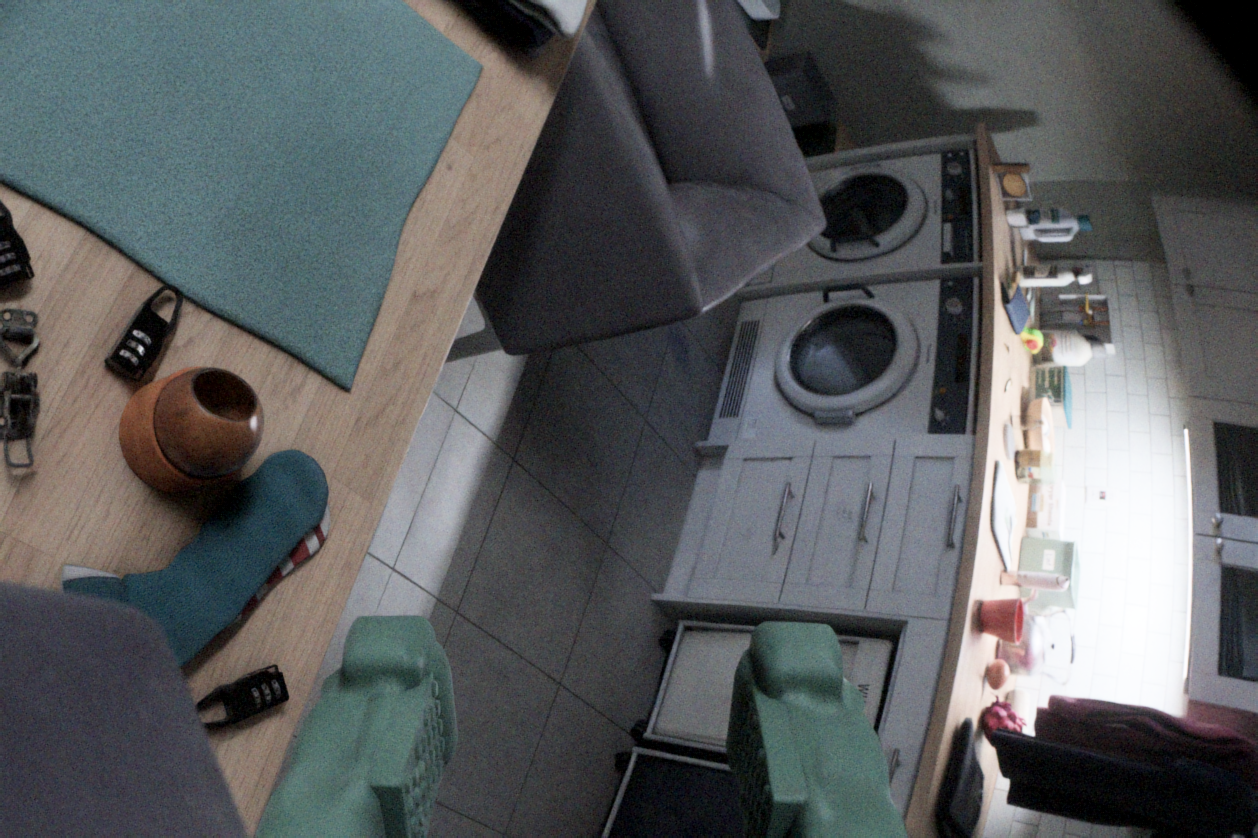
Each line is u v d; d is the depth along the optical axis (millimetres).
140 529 582
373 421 669
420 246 661
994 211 1655
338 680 160
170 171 529
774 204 1319
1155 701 1614
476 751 2064
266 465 609
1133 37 1074
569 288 1300
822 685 128
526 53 675
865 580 1845
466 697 2015
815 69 2177
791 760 121
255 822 677
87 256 517
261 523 610
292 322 606
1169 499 1633
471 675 2012
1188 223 1313
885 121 2264
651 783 2221
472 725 2041
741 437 2282
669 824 2135
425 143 636
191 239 550
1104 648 1764
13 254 479
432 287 675
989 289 1637
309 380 630
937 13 1632
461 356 1610
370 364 657
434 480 1851
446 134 645
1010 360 1726
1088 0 1089
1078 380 1910
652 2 1203
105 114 492
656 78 1302
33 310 507
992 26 1525
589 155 1087
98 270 524
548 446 2028
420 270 665
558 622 2148
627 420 2181
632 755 2284
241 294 579
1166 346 1636
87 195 501
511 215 1269
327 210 603
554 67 706
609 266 1215
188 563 588
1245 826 1181
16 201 481
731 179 1372
